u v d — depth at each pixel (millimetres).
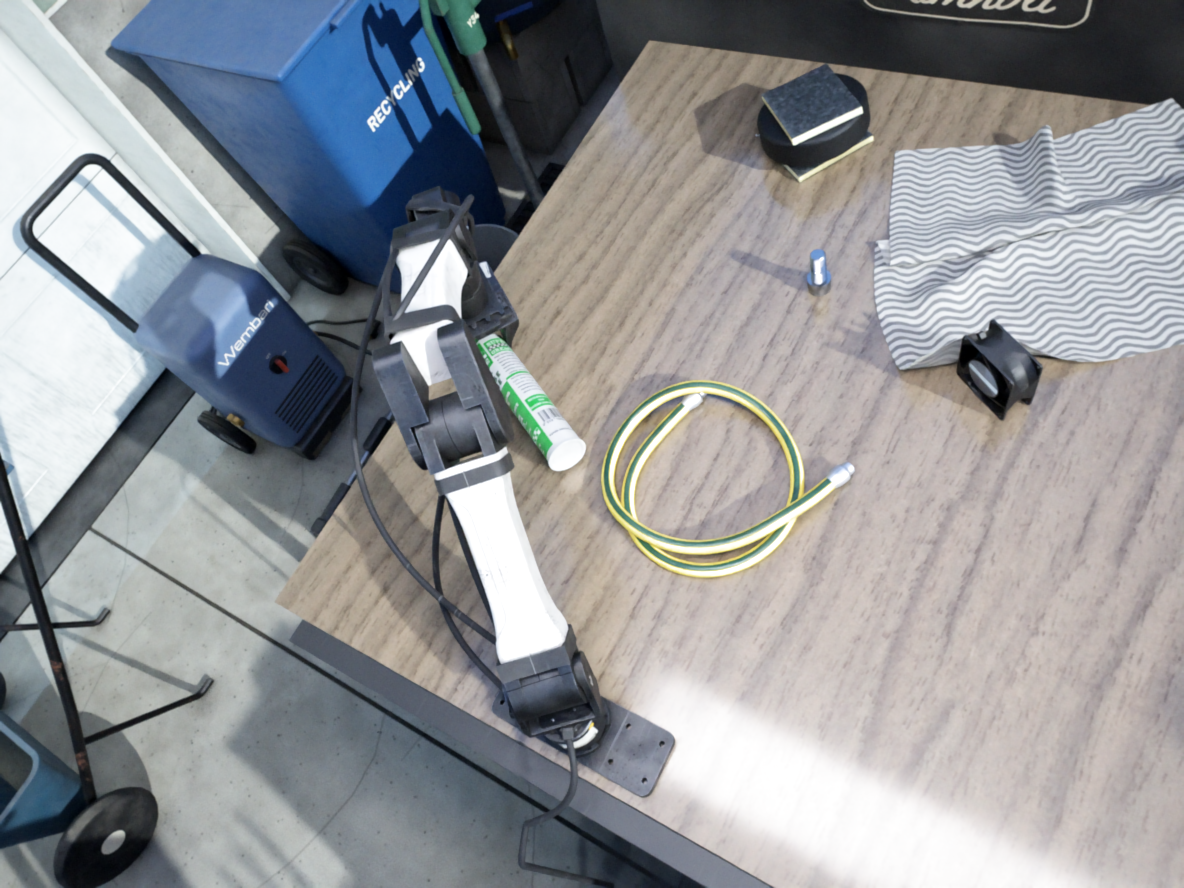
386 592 1082
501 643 826
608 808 895
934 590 914
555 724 869
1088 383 980
